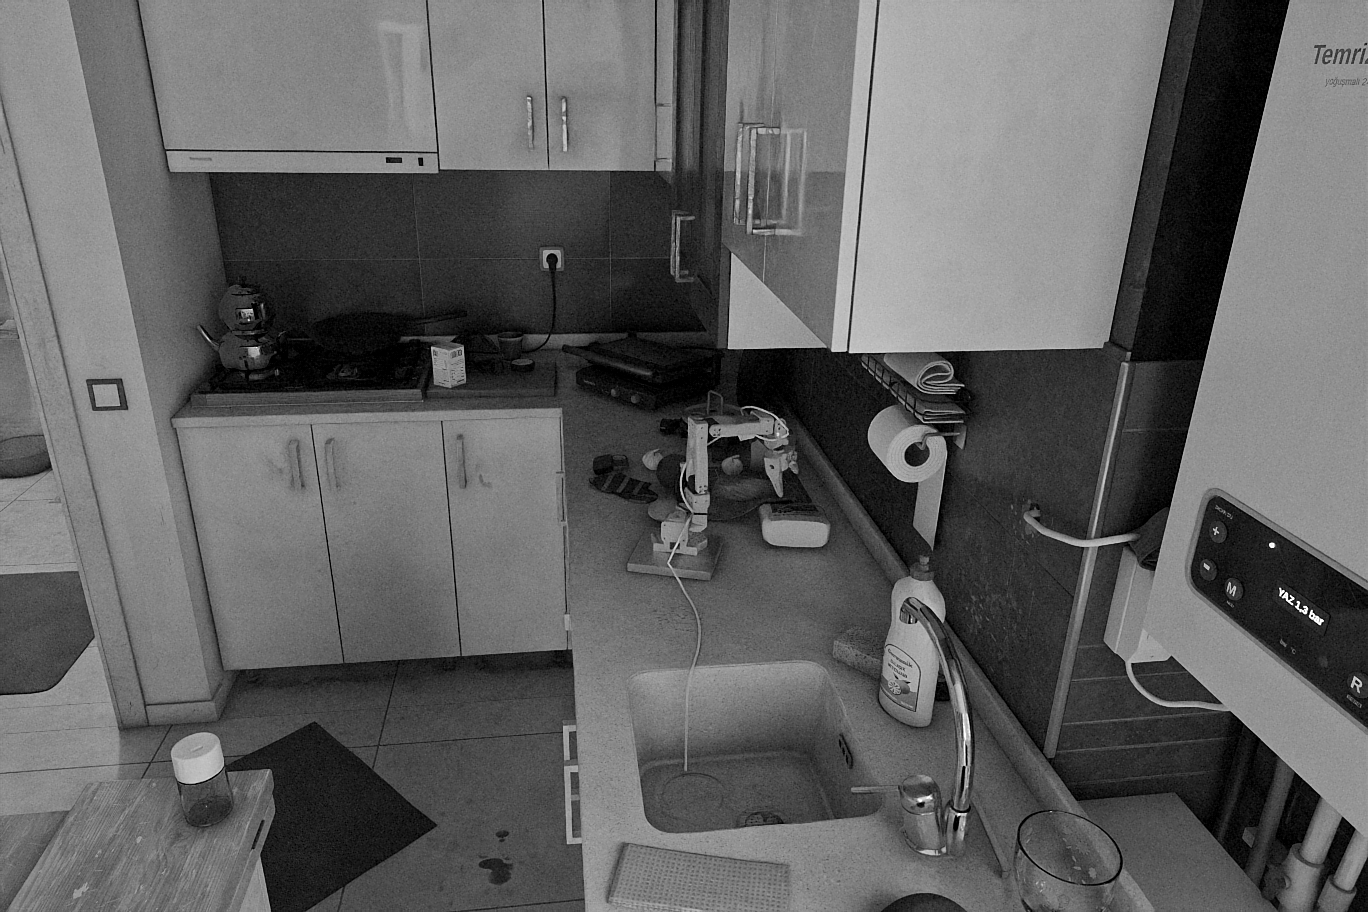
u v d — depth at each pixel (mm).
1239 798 1235
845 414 2058
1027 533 1272
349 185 2903
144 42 2411
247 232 2913
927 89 949
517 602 2858
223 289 2930
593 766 1280
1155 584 971
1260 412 818
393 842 2316
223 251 2924
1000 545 1354
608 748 1315
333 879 2208
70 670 2945
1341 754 745
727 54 1578
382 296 3042
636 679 1477
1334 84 730
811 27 1077
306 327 2657
